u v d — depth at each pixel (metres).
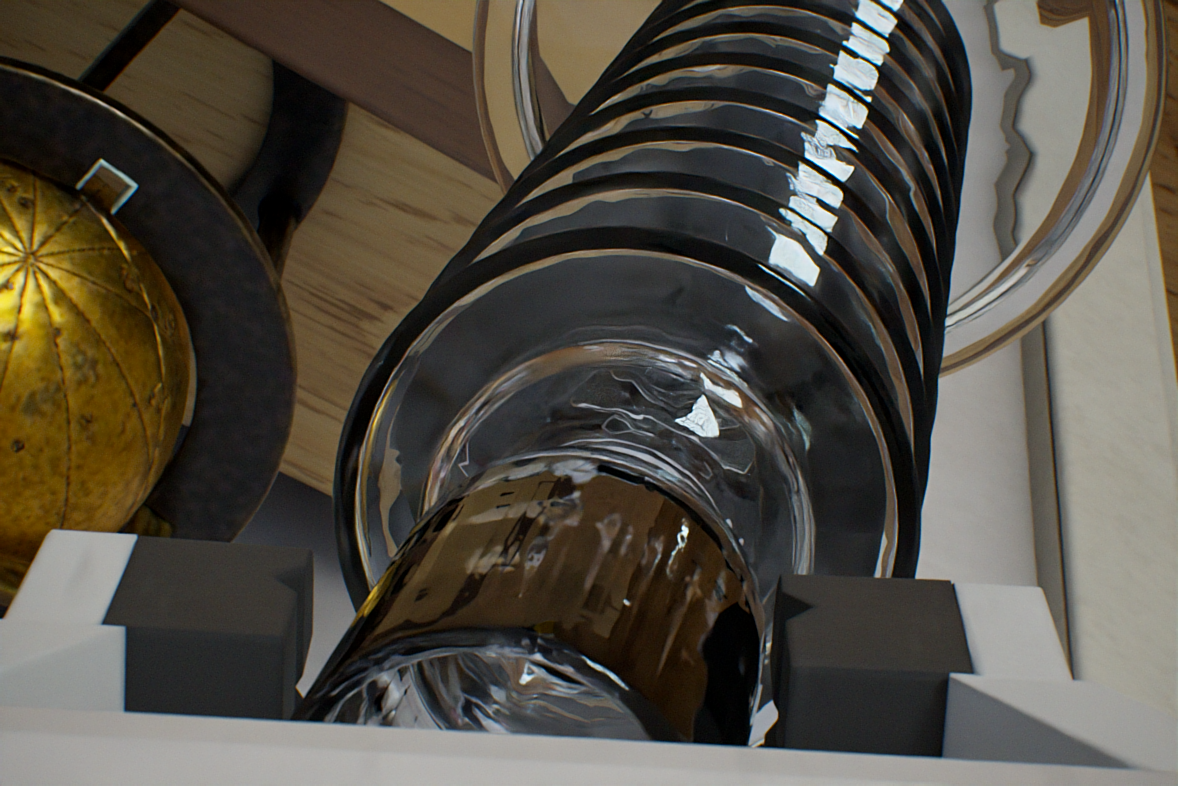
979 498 0.906
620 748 0.143
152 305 0.569
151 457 0.573
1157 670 0.855
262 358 0.580
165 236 0.568
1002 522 0.903
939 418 0.927
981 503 0.905
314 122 0.667
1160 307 1.022
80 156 0.561
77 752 0.138
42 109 0.556
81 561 0.186
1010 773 0.143
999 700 0.173
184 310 0.576
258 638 0.177
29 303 0.550
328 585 0.738
